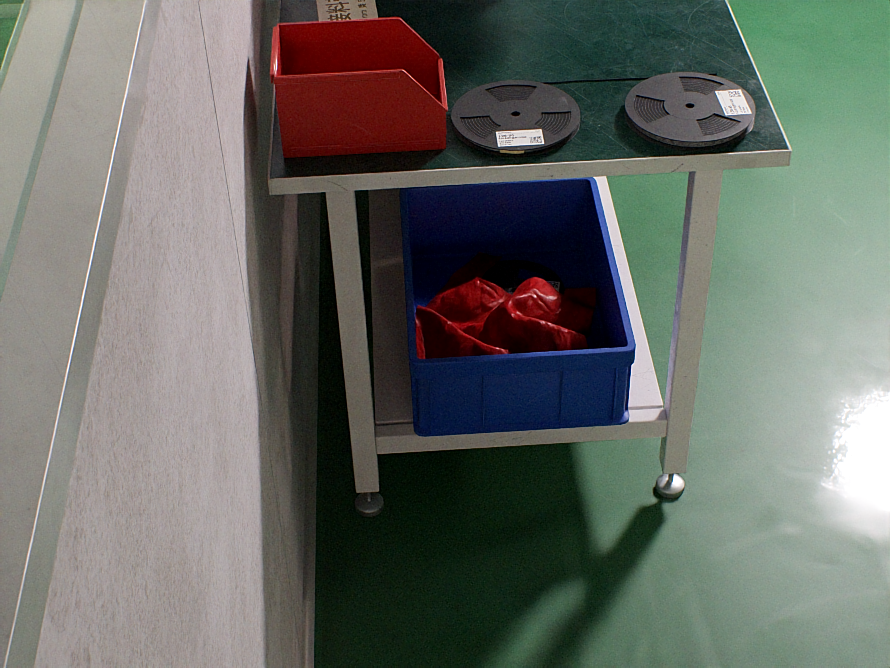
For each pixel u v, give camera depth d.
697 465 2.489
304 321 2.669
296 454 2.315
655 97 1.972
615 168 1.894
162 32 1.210
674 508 2.415
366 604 2.280
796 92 3.395
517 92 2.002
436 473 2.492
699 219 2.046
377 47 1.964
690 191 2.032
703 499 2.428
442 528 2.396
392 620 2.254
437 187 2.541
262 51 2.132
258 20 2.097
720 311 2.799
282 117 1.871
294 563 2.163
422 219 2.585
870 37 3.579
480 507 2.429
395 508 2.433
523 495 2.447
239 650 1.471
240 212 1.715
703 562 2.325
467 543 2.370
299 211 2.708
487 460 2.512
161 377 1.106
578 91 2.018
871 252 2.925
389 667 2.187
